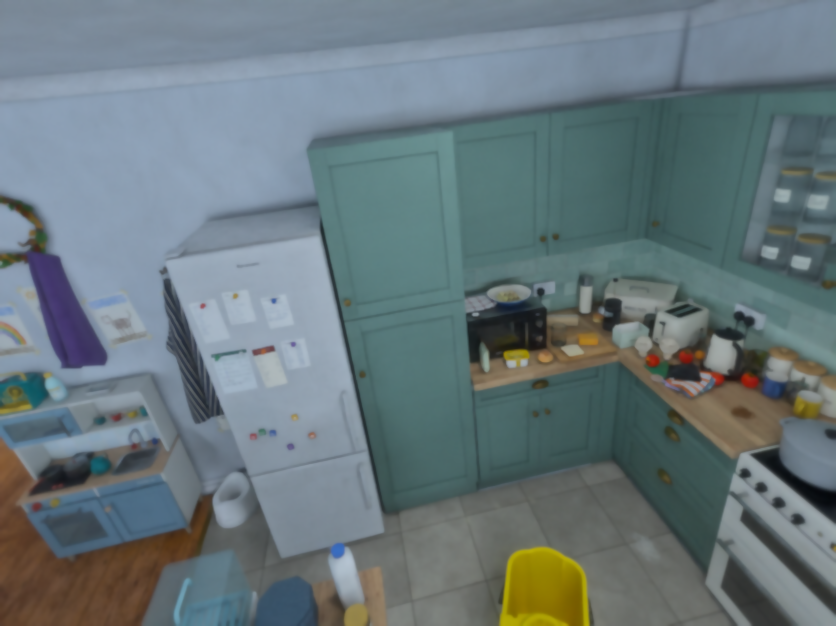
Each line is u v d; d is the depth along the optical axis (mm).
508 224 2282
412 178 1845
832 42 1716
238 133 2157
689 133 2046
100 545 2623
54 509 2460
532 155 2155
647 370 2263
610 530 2469
